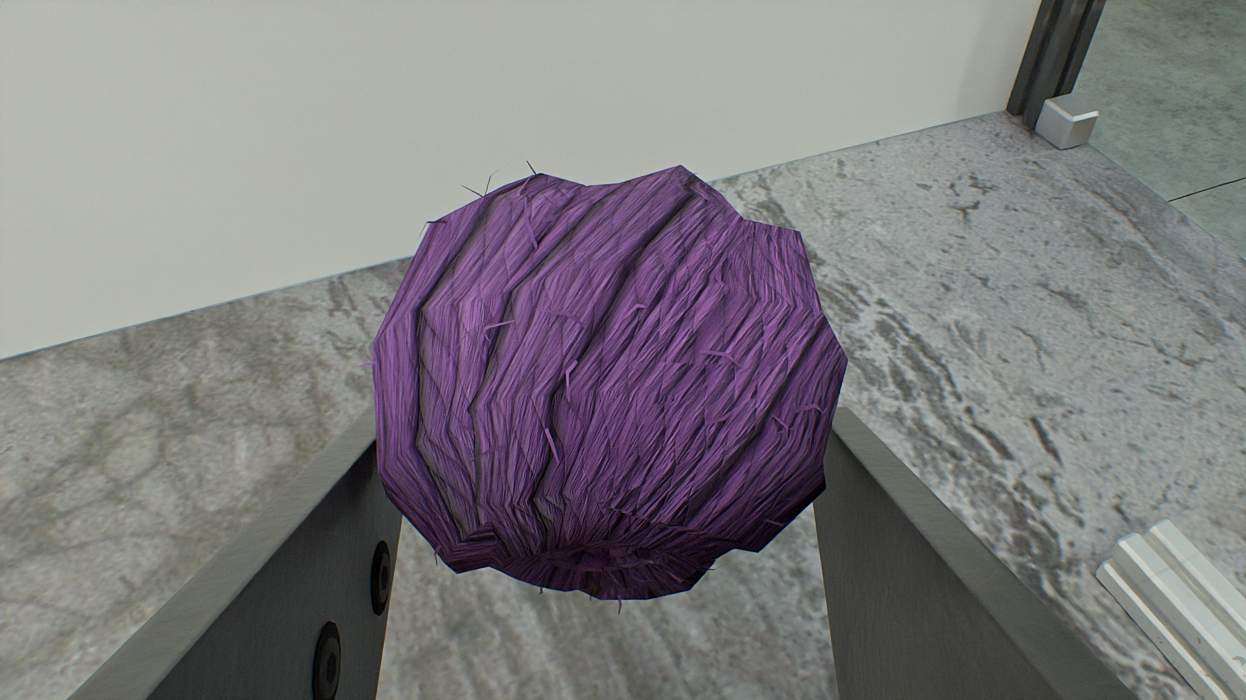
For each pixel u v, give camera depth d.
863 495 0.098
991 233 0.402
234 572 0.070
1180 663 0.261
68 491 0.299
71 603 0.271
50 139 0.295
